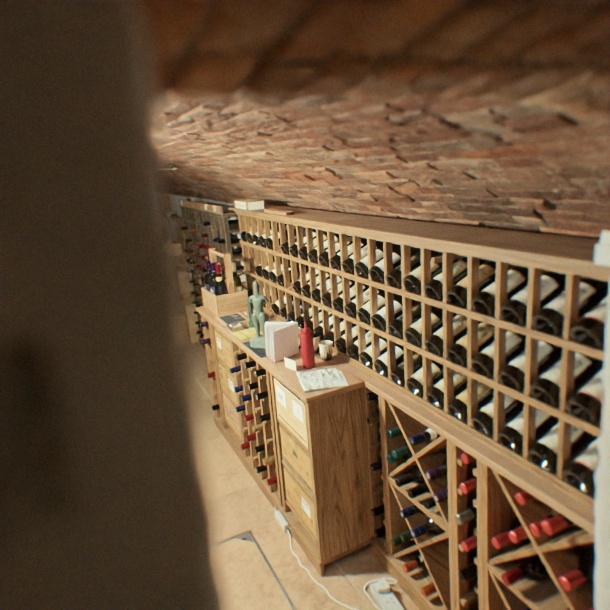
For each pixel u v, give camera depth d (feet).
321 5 1.341
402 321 6.207
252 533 8.268
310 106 3.737
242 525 8.467
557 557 4.744
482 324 5.456
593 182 3.818
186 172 12.630
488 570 5.431
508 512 5.391
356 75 1.940
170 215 20.191
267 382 7.913
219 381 10.745
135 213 0.860
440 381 5.894
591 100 2.607
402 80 2.071
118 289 0.869
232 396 10.061
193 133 6.455
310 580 7.296
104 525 0.953
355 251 6.768
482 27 1.676
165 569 1.025
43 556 0.920
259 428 8.676
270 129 5.092
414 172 5.264
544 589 5.091
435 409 5.818
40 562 0.921
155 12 1.232
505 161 4.030
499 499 5.287
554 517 4.478
